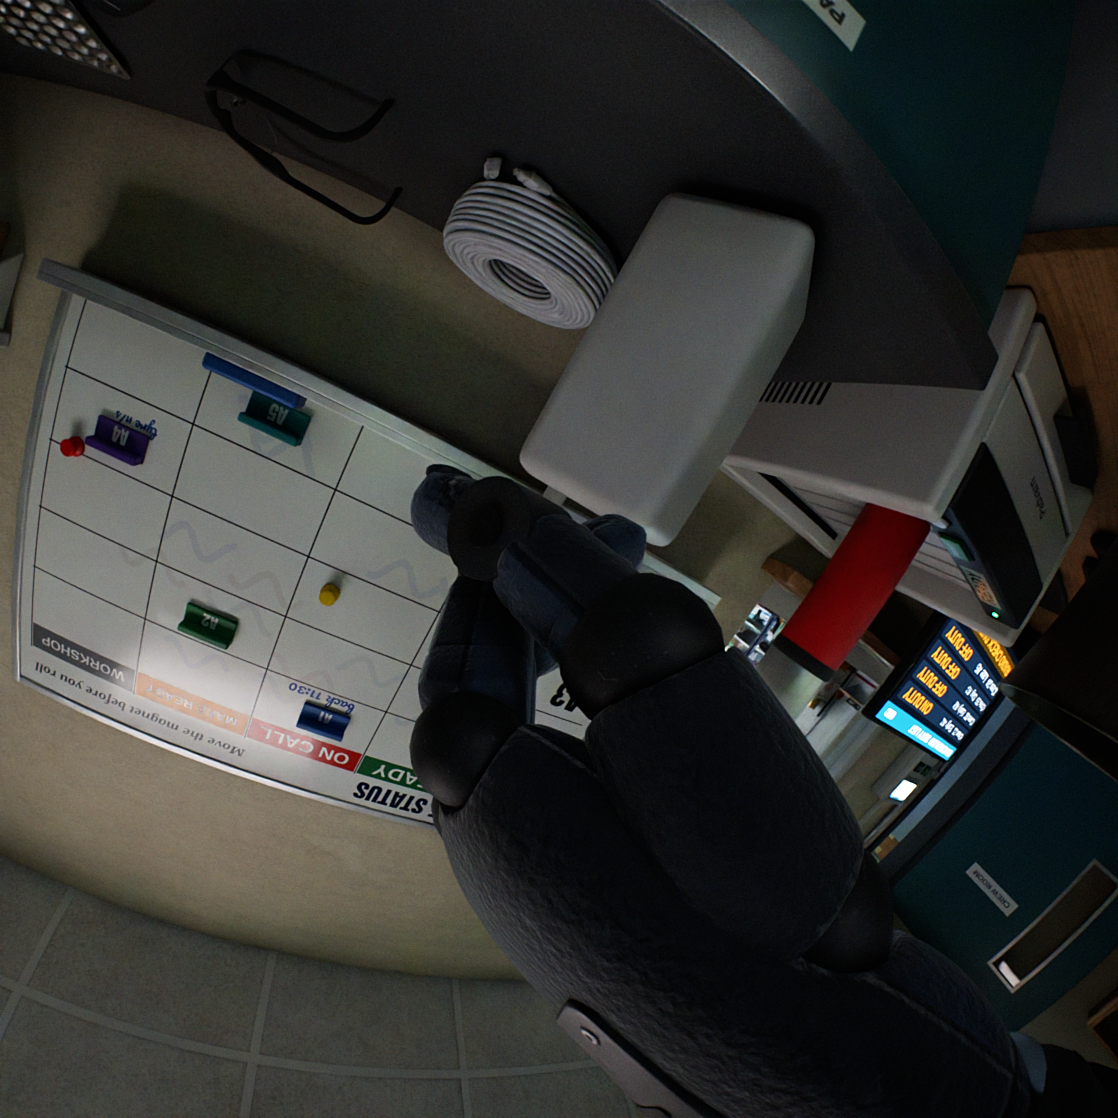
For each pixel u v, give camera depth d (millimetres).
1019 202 148
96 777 681
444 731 57
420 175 333
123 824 737
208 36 187
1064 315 190
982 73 112
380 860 862
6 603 527
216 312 445
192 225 398
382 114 233
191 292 430
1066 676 193
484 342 510
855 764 1105
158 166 359
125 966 743
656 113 161
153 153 350
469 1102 827
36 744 633
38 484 462
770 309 175
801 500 583
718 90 129
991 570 297
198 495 512
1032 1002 838
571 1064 1022
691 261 191
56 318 387
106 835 745
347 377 503
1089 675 175
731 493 640
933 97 123
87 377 428
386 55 185
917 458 276
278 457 511
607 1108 911
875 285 183
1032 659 236
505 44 153
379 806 770
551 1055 1036
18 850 742
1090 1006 666
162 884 828
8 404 425
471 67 178
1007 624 359
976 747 1911
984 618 392
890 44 111
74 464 464
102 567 523
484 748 56
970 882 1366
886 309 193
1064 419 230
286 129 319
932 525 312
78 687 586
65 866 777
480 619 76
